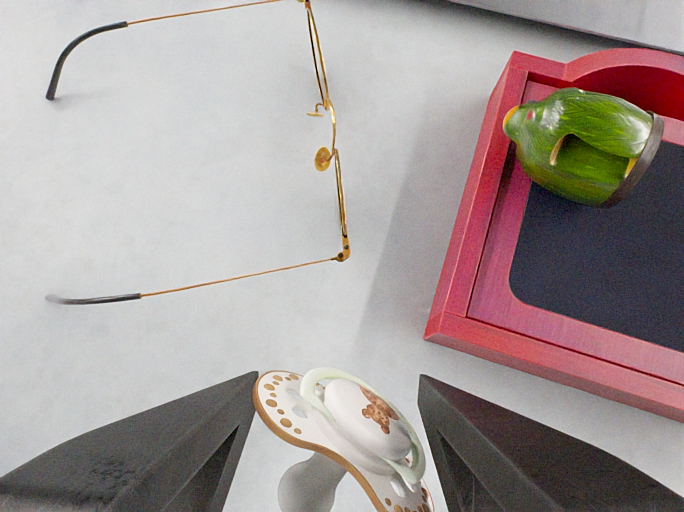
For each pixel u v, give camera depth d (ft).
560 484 0.240
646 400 0.550
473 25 0.792
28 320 0.686
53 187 0.736
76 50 0.795
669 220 0.603
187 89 0.773
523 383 0.652
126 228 0.717
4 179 0.741
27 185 0.737
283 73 0.777
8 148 0.753
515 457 0.271
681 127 0.634
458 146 0.739
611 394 0.593
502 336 0.560
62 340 0.678
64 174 0.741
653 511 0.217
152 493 0.253
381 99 0.762
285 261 0.700
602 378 0.546
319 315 0.680
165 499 0.270
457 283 0.576
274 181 0.731
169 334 0.677
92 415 0.652
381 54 0.782
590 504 0.221
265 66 0.781
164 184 0.733
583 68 0.644
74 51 0.795
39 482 0.229
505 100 0.635
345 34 0.793
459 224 0.655
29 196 0.733
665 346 0.566
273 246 0.706
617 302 0.579
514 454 0.275
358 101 0.762
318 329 0.675
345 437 0.394
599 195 0.530
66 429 0.649
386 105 0.759
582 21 0.736
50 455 0.258
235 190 0.729
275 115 0.759
